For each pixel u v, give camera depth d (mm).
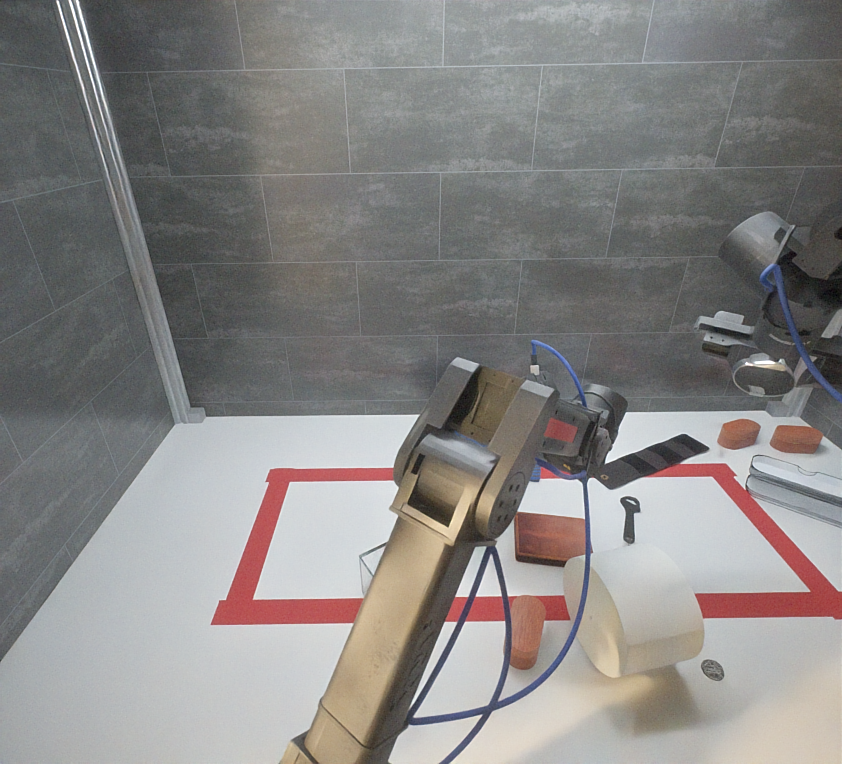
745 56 767
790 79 782
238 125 816
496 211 882
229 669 599
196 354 1024
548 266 931
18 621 640
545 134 821
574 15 742
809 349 514
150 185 862
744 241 489
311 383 1058
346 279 945
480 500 329
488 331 997
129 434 900
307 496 867
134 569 733
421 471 355
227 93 793
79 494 762
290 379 1053
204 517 825
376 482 897
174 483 903
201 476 919
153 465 950
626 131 819
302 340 1008
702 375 1046
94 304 804
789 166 844
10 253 635
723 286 949
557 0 733
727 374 1044
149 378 972
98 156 812
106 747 527
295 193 868
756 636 626
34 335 674
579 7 737
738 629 635
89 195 794
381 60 771
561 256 922
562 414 439
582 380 1052
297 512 832
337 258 925
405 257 923
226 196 871
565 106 801
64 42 736
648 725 538
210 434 1039
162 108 804
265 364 1036
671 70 776
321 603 677
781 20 744
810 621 643
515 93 792
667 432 1021
